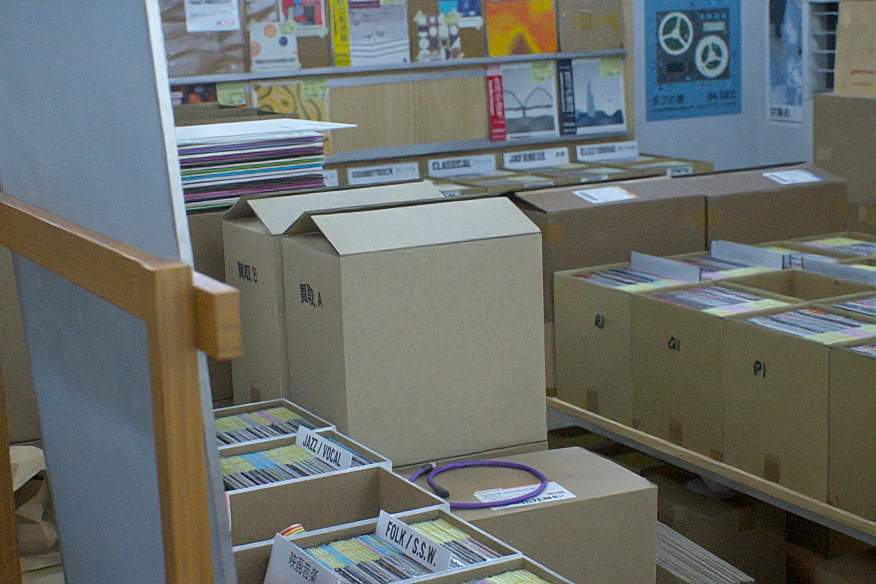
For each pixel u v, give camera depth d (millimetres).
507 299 2527
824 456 3260
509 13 6366
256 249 2679
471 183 5928
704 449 3622
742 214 4379
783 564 3856
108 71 1330
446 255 2467
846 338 3299
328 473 2197
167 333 1167
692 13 6840
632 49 6691
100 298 1491
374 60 6103
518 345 2549
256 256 2683
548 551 2296
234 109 3726
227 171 2883
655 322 3731
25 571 1958
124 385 1476
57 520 1853
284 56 5930
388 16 6118
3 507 1815
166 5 5710
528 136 6477
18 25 1569
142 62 1246
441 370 2495
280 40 5919
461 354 2506
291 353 2626
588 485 2365
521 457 2516
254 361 2755
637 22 6715
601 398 3975
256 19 5873
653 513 2359
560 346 4117
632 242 4219
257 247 2673
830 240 4482
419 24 6182
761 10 6994
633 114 6743
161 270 1158
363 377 2437
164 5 5706
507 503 2284
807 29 6343
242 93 5892
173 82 5731
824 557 4404
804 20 6347
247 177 2915
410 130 6257
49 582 1943
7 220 1677
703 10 6864
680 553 2529
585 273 4130
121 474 1549
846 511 3221
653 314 3734
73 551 1810
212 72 5806
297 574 1850
